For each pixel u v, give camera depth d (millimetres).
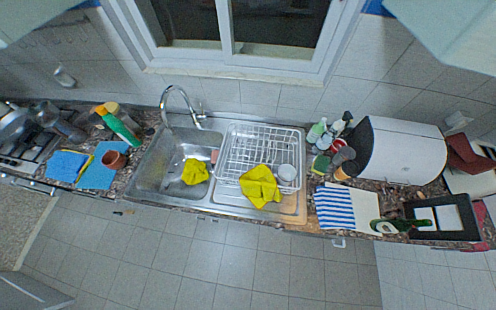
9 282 946
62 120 678
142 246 1310
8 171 697
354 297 1137
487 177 515
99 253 1268
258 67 643
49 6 324
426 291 819
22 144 779
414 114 657
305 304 1123
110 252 1276
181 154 949
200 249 1310
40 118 744
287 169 663
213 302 1128
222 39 556
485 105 533
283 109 772
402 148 588
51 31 522
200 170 873
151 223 1408
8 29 260
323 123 689
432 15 222
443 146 580
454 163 565
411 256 965
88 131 829
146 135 813
